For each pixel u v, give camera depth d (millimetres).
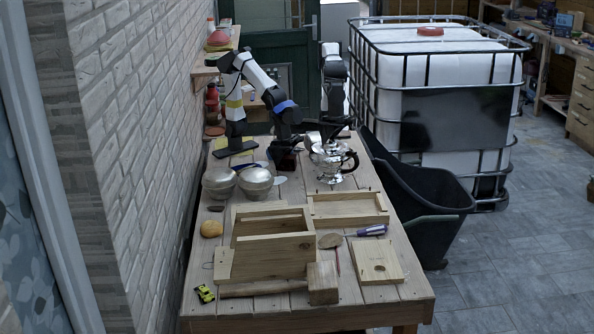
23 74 778
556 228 3229
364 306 1248
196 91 2404
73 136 887
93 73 928
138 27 1304
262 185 1673
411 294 1257
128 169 1152
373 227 1496
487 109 3082
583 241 3071
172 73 1785
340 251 1440
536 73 5481
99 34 970
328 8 7576
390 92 3052
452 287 2762
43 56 819
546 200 3568
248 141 2155
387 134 3178
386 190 2551
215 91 2658
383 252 1396
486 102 3062
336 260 1395
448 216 2507
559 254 2967
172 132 1727
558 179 3851
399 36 3455
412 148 3164
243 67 1855
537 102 5054
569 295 2620
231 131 2010
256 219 1389
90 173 922
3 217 759
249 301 1258
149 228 1308
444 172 3042
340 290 1284
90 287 1026
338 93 1644
